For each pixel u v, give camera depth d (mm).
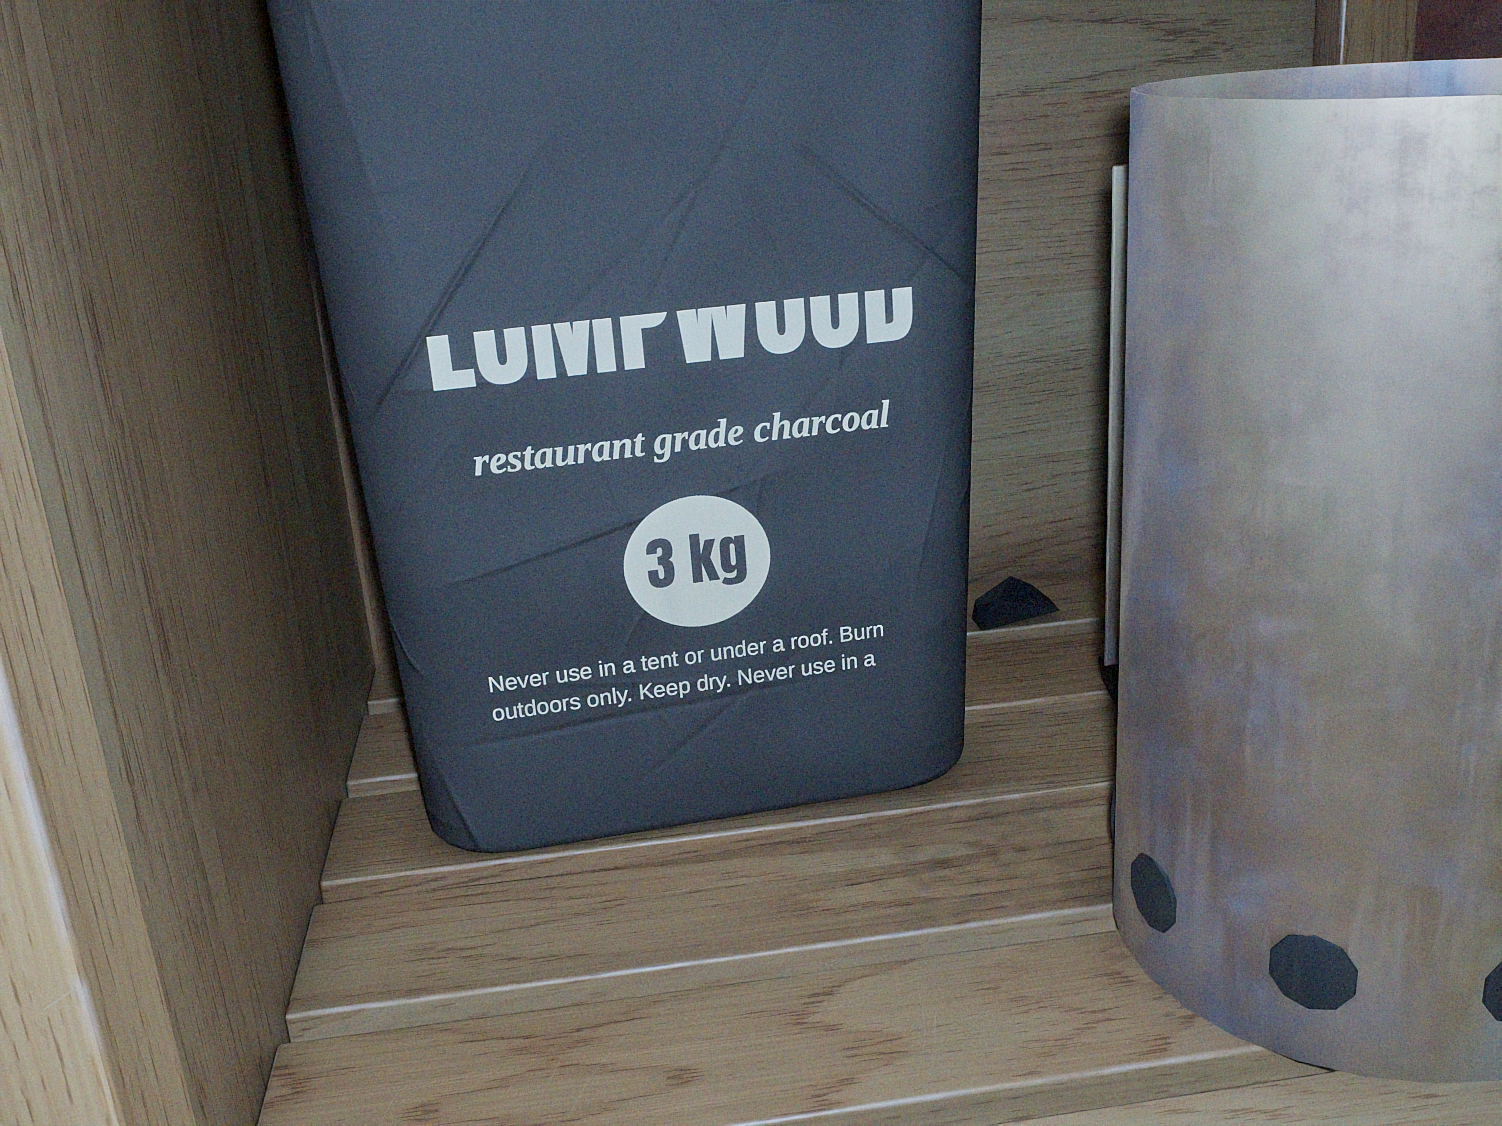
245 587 550
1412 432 397
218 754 488
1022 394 861
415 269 534
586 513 580
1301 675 436
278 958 538
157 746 424
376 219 526
